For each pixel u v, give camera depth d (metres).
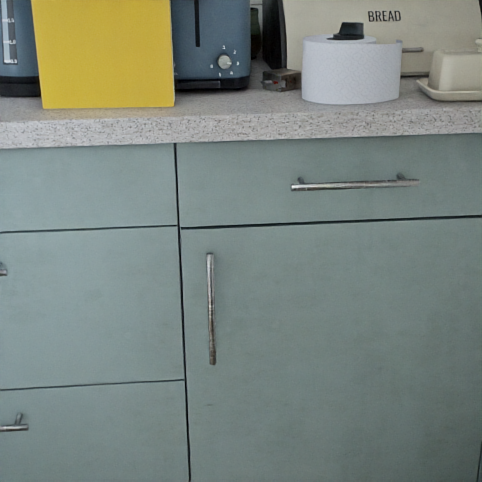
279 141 1.208
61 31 1.159
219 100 1.243
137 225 1.240
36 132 1.133
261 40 1.614
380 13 1.389
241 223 1.254
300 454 1.435
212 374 1.355
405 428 1.433
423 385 1.400
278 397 1.384
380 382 1.390
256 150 1.210
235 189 1.231
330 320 1.334
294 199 1.246
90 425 1.374
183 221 1.244
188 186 1.223
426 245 1.296
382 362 1.375
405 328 1.353
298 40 1.373
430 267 1.312
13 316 1.282
